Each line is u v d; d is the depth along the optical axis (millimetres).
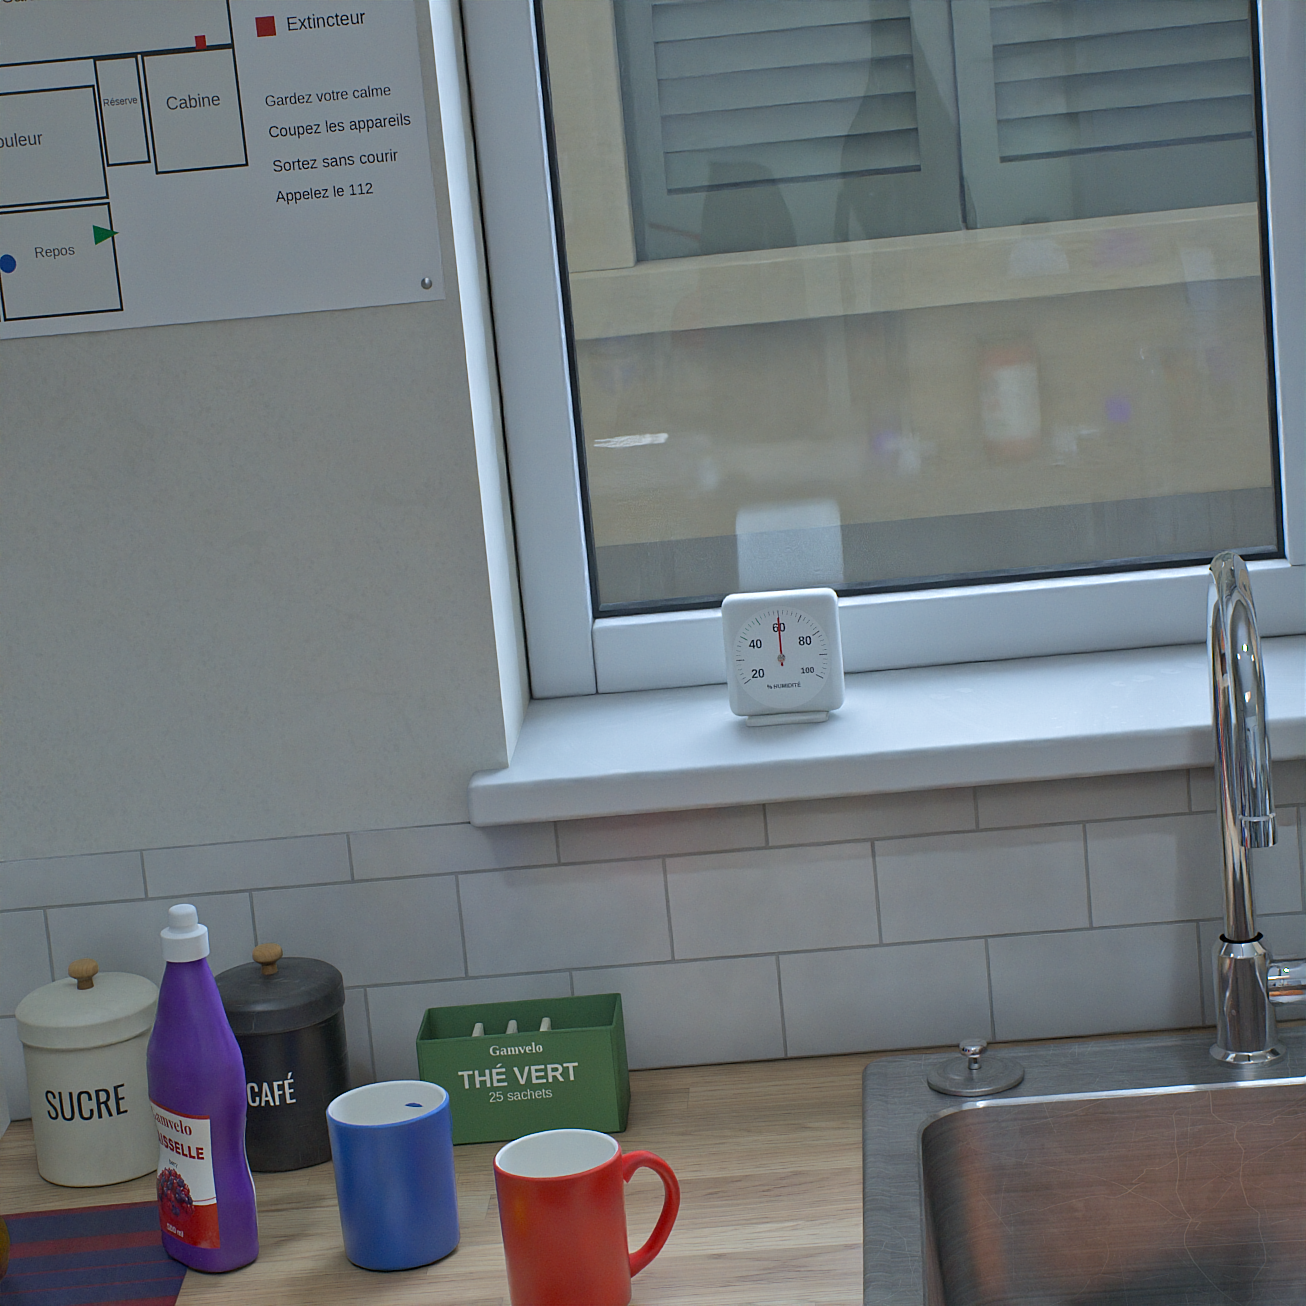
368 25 2628
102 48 2642
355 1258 2495
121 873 2776
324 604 2728
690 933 2764
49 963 2795
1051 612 2881
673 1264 2452
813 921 2756
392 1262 2482
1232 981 2661
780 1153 2612
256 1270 2513
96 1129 2672
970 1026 2768
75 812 2774
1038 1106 2657
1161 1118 2653
